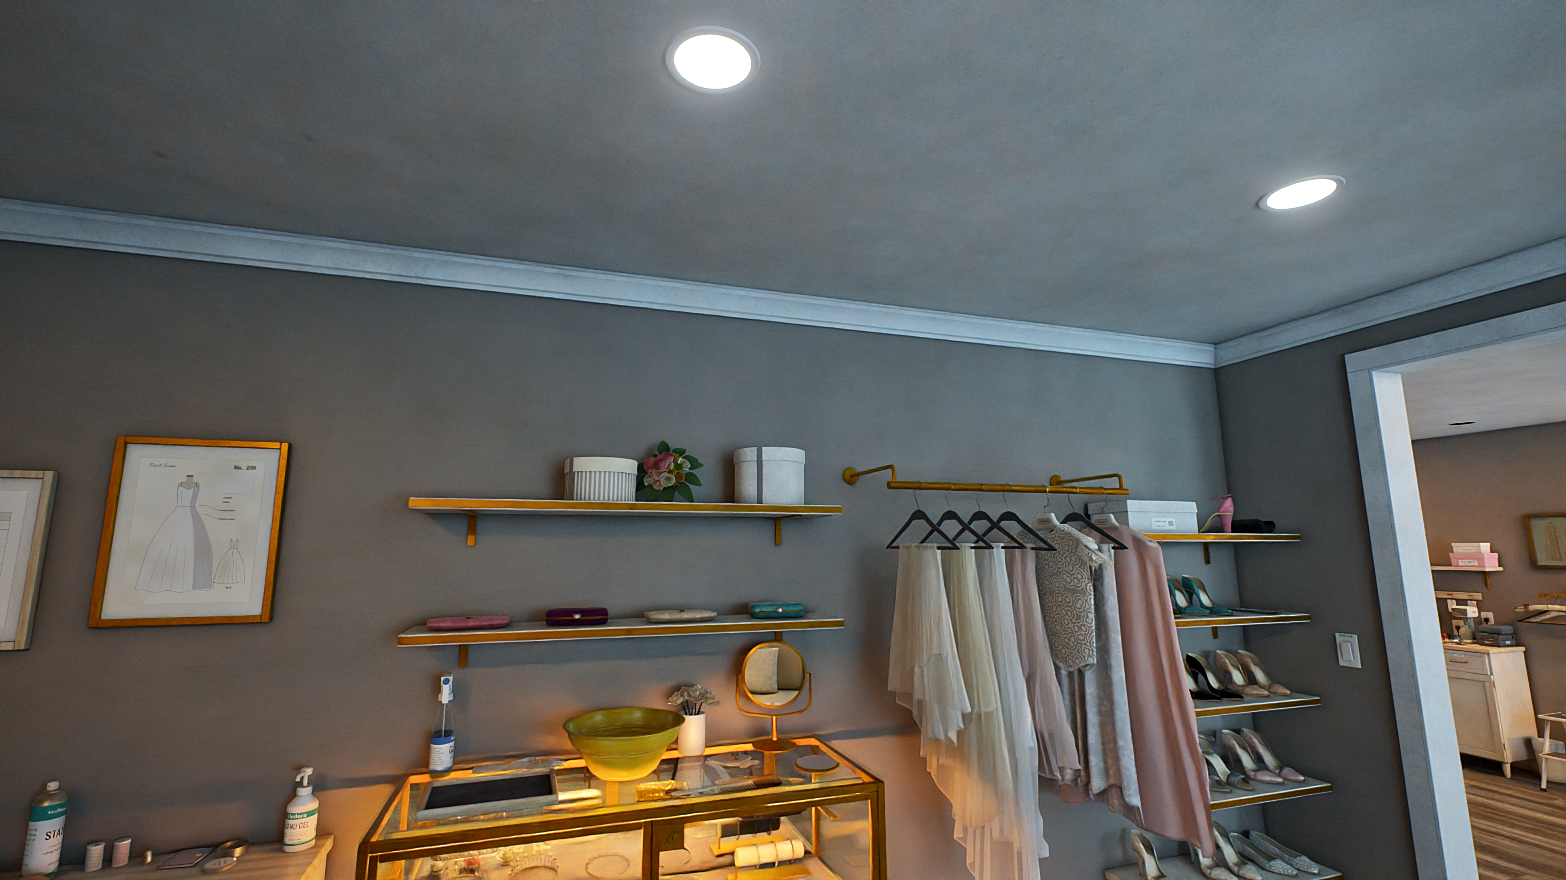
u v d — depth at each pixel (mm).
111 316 1806
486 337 2096
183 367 1839
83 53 1219
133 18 1139
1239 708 2412
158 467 1777
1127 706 2052
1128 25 1161
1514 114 1403
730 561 2227
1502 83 1309
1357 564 2476
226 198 1722
